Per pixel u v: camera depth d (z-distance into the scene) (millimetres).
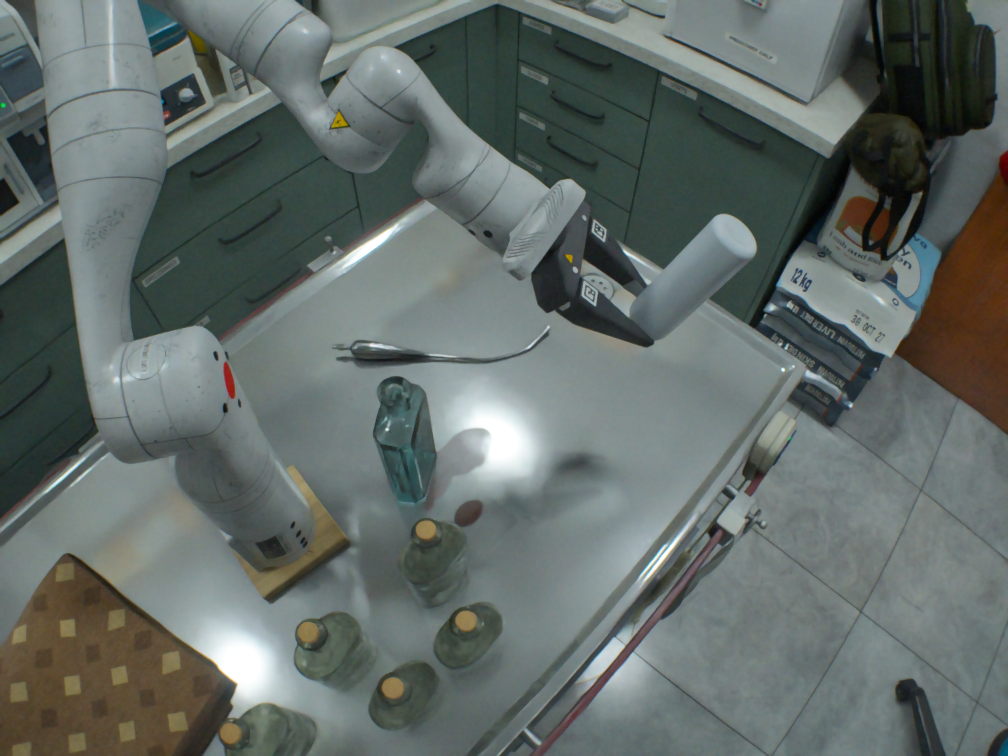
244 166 1449
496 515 715
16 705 513
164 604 634
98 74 360
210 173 1345
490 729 581
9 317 1138
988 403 1885
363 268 921
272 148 1483
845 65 1473
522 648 630
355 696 595
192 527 689
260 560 632
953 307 1784
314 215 1744
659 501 727
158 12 1130
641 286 639
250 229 1542
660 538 700
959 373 1913
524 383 817
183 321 1582
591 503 725
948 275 1730
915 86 1222
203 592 647
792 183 1475
